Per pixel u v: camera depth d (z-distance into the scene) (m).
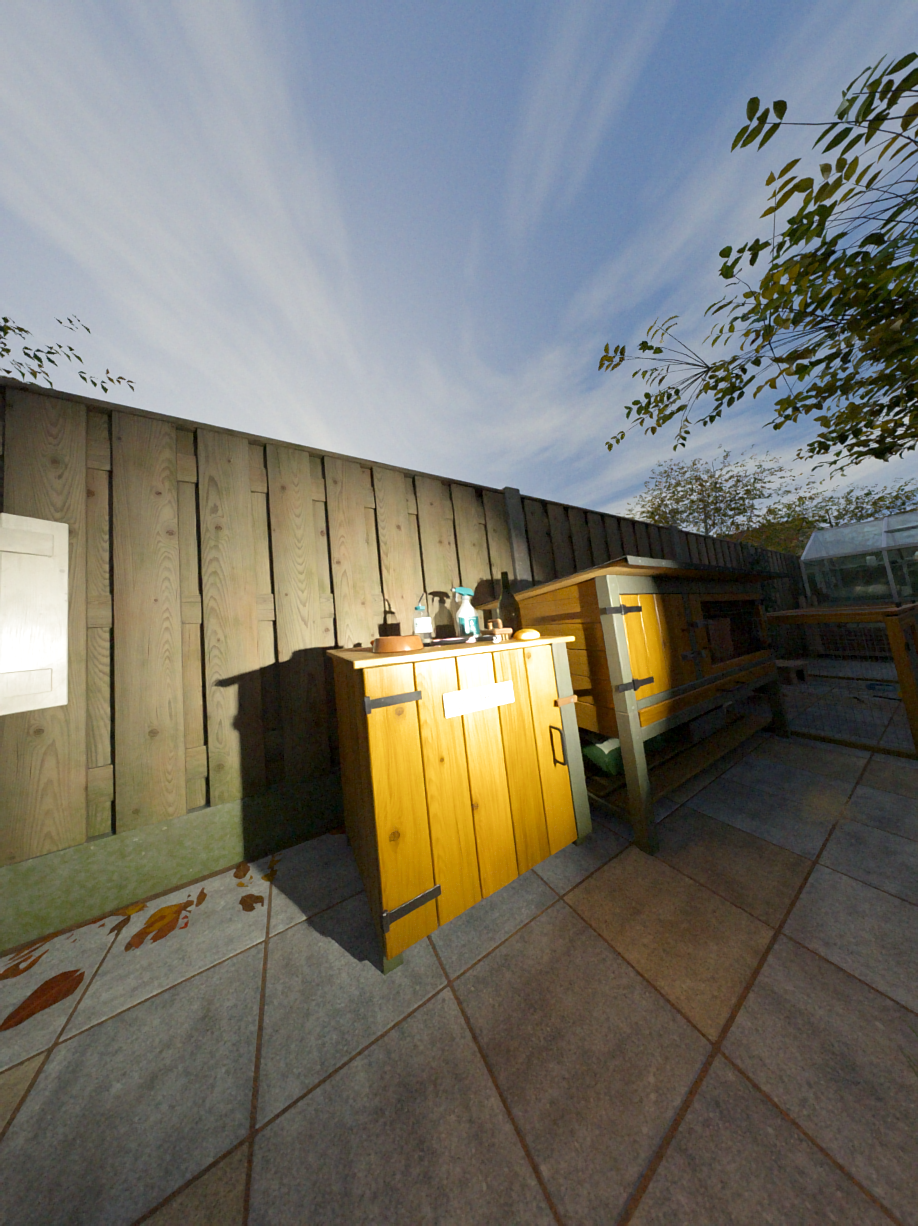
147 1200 0.355
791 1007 0.486
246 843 0.906
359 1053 0.467
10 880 0.689
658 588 1.010
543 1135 0.381
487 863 0.676
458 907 0.629
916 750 1.185
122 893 0.770
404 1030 0.489
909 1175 0.339
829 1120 0.378
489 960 0.582
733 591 1.343
